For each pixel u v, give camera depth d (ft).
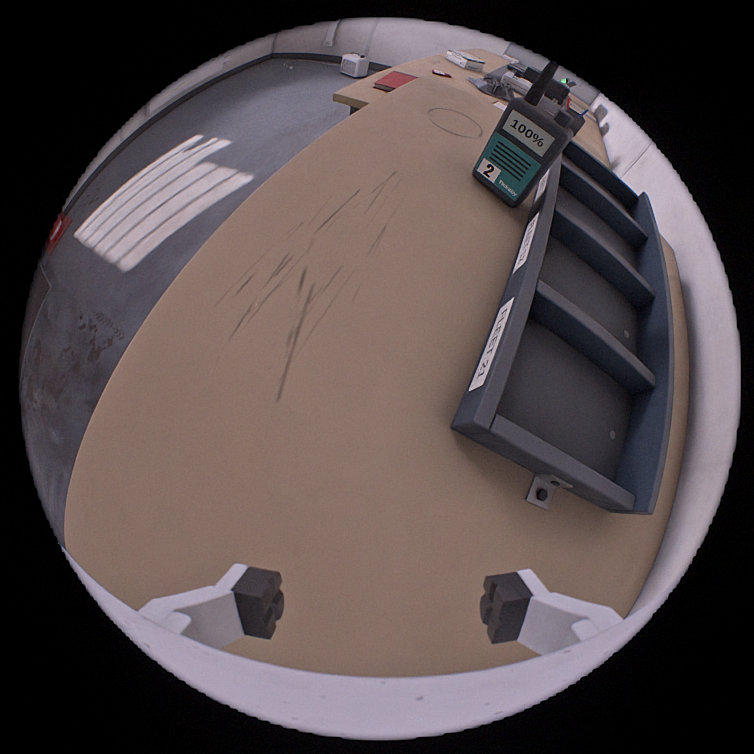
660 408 0.618
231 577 0.238
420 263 0.741
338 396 0.626
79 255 3.345
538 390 0.697
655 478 0.538
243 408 0.587
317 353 0.640
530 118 0.567
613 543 0.648
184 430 0.553
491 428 0.548
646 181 1.516
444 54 2.452
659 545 0.675
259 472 0.563
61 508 2.416
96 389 3.026
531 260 0.671
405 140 0.872
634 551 0.653
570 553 0.623
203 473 0.541
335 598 0.523
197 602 0.184
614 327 0.809
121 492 0.490
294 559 0.532
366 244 0.728
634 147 1.690
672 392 0.612
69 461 2.680
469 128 0.971
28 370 2.664
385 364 0.660
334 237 0.719
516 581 0.242
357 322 0.673
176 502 0.515
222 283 0.642
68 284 3.203
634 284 0.793
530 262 0.668
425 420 0.645
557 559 0.614
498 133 0.673
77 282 3.253
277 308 0.650
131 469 0.508
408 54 5.064
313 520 0.558
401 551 0.570
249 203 0.707
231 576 0.240
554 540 0.625
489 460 0.647
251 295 0.647
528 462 0.601
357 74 5.456
